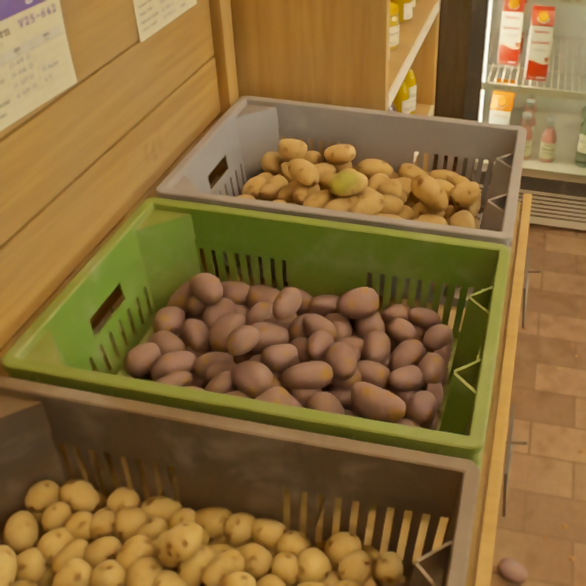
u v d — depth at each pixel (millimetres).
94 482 931
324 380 1050
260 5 1527
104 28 1127
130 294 1182
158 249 1223
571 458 1794
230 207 1257
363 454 832
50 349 962
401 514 860
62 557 822
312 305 1212
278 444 848
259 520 875
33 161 1003
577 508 1678
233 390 1059
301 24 1533
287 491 995
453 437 854
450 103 3055
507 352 1200
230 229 1235
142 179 1301
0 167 939
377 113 1552
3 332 984
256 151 1592
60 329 1017
